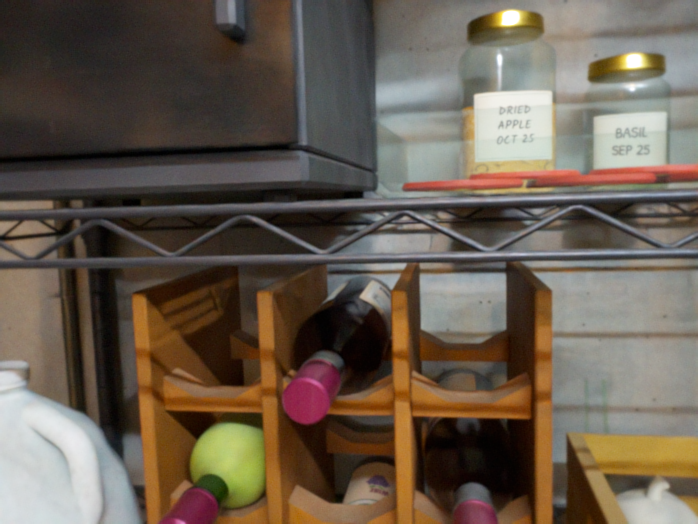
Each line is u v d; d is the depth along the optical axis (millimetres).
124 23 406
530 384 459
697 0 674
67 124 368
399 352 451
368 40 633
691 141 690
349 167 494
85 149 465
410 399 466
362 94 580
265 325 465
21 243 834
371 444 651
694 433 723
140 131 362
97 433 530
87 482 468
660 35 684
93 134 367
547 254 291
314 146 363
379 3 727
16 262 336
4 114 522
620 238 713
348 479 797
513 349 584
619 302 721
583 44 697
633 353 724
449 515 500
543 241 727
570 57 701
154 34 442
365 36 609
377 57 734
